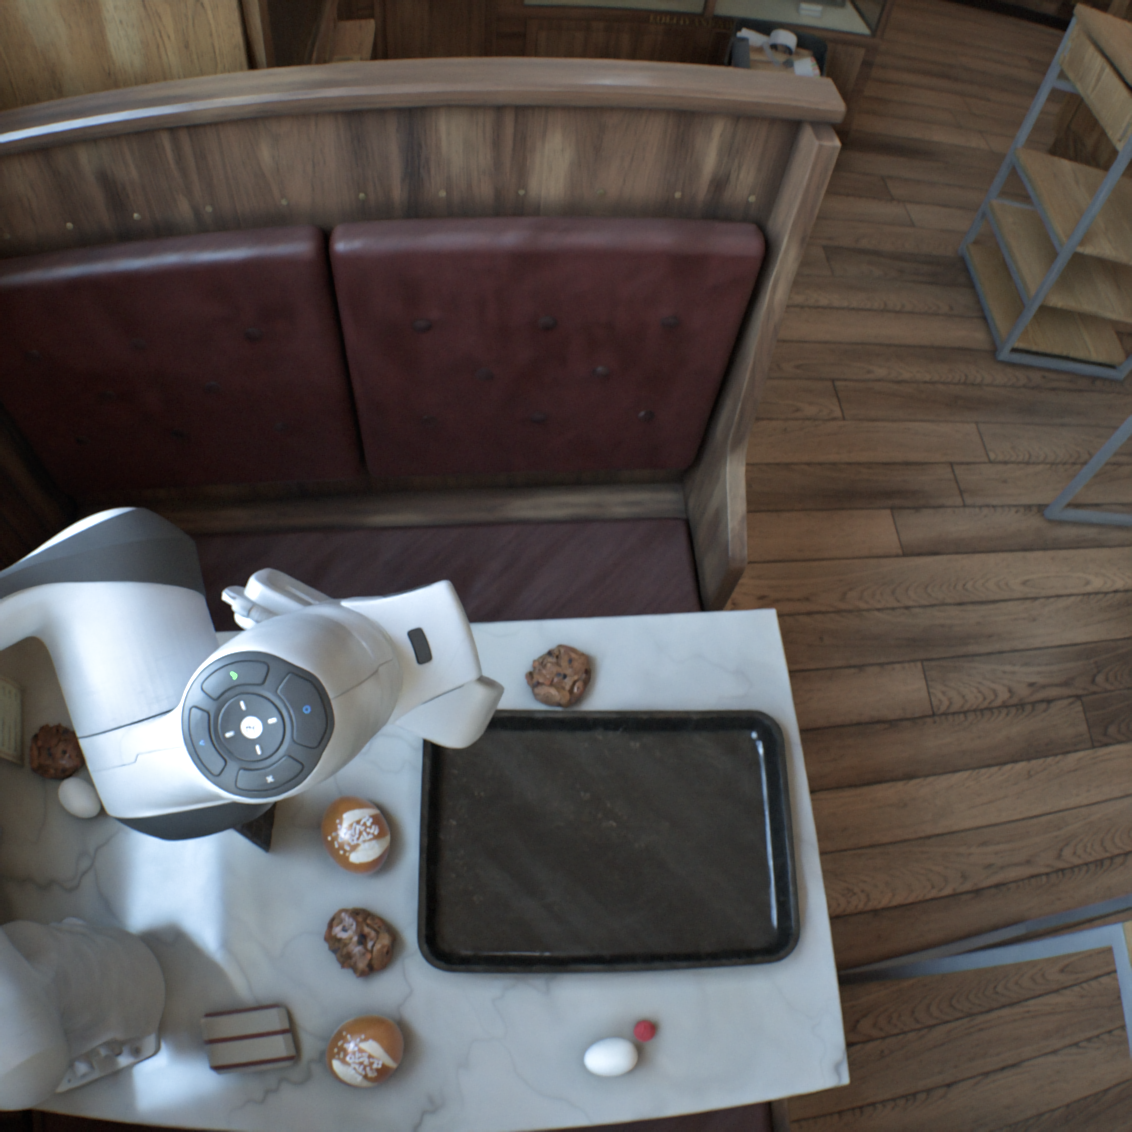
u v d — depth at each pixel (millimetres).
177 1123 772
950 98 3160
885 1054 1520
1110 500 2219
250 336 1056
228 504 1488
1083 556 2119
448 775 992
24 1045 495
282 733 385
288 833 945
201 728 379
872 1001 1573
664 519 1503
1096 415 2368
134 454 1248
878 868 1707
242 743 382
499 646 1075
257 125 849
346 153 902
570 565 1446
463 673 534
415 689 525
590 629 1095
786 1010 892
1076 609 2040
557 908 930
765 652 1099
